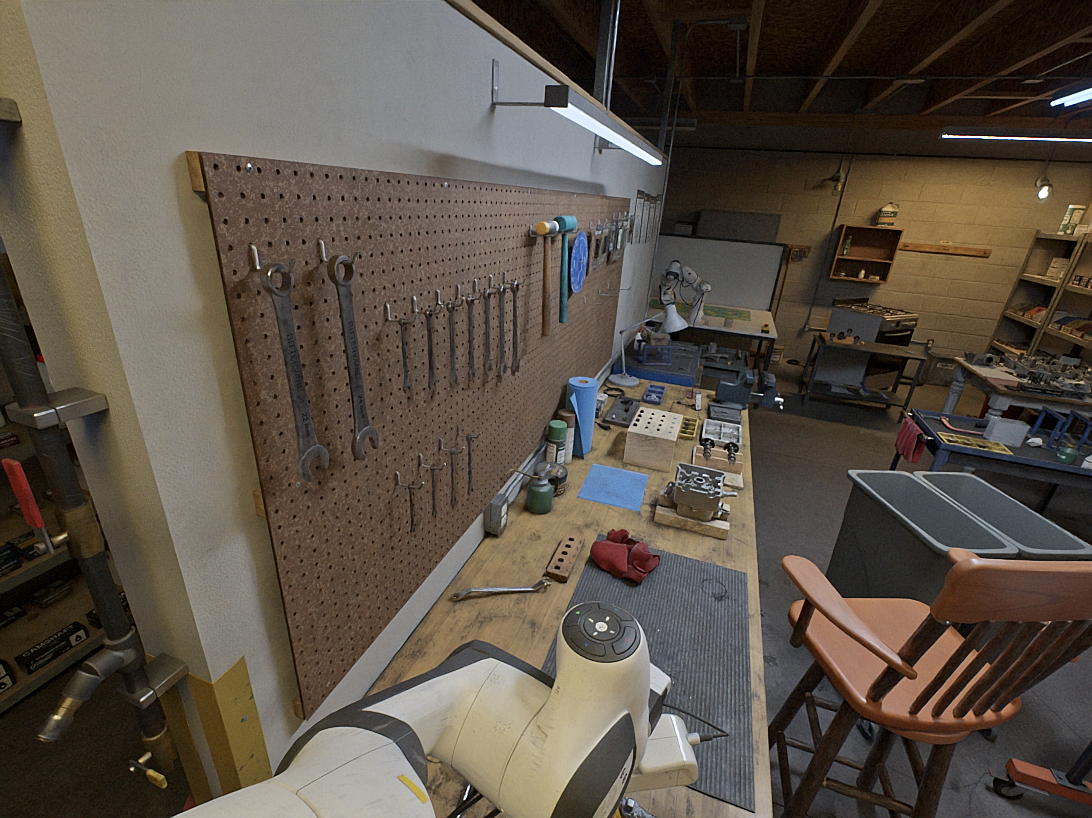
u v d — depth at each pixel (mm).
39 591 2087
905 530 1723
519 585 1268
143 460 510
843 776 1759
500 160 1107
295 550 697
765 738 941
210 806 199
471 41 911
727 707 991
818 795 1696
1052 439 2508
